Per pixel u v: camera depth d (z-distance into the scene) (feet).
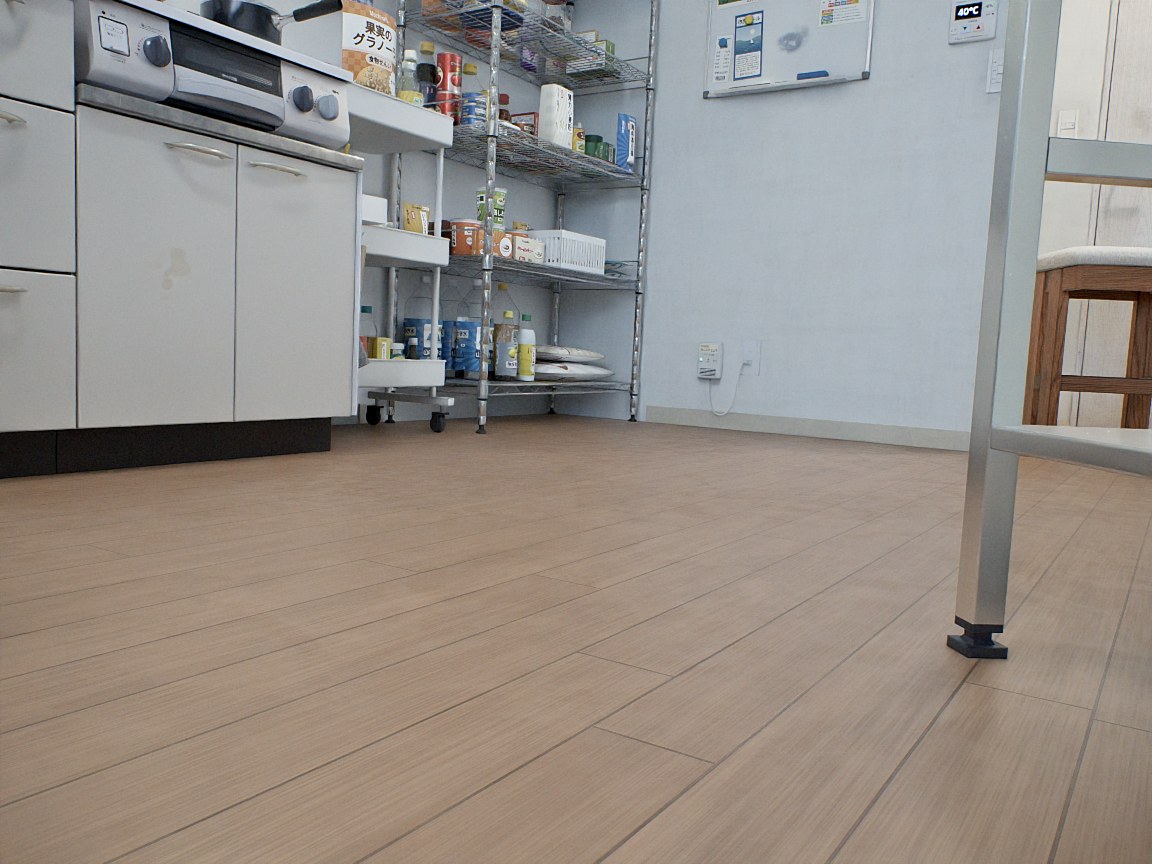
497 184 10.574
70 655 2.343
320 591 3.033
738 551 3.959
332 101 6.231
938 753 1.995
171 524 3.973
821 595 3.284
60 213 4.857
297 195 6.101
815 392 10.014
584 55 10.117
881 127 9.501
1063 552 4.278
